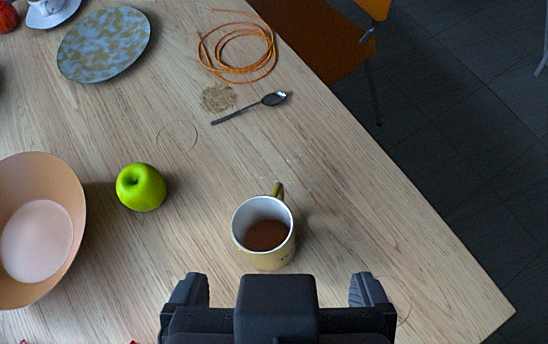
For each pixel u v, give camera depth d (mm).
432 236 651
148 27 875
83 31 904
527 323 1232
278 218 663
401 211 674
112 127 795
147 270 668
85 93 839
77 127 804
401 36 1781
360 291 231
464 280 616
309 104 777
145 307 642
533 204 1405
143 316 636
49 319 642
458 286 613
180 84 824
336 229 671
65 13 945
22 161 705
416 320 598
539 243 1342
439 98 1629
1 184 707
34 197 732
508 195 1430
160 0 939
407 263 637
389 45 1763
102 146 778
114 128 793
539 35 1735
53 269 674
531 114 1563
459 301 603
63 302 654
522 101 1592
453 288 612
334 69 1175
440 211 1432
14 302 598
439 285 617
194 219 700
